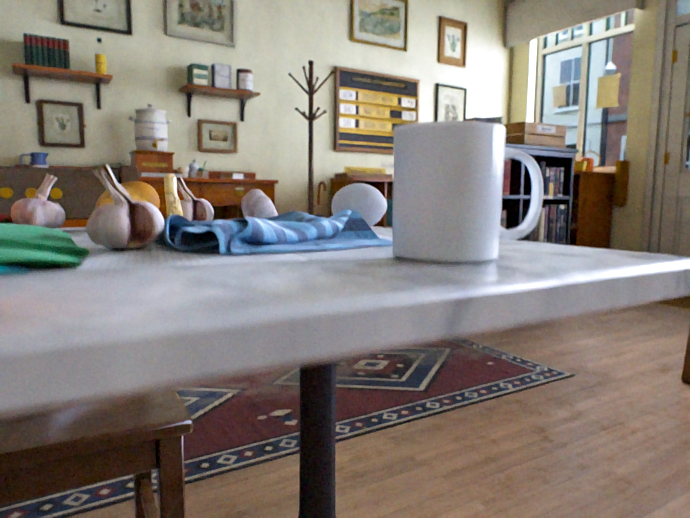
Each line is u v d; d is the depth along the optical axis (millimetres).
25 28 3281
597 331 2947
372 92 4640
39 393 167
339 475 1405
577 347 2628
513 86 5546
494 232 364
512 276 299
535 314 294
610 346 2651
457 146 343
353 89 4535
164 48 3723
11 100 3280
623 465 1471
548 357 2459
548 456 1518
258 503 1274
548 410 1846
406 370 2243
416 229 360
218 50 3925
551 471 1435
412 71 4888
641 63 4379
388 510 1250
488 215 356
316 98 4393
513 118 5567
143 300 222
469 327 267
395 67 4782
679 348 2626
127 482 1353
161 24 3697
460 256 353
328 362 557
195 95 3869
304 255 392
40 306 209
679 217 4191
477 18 5244
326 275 296
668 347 2642
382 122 4737
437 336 257
